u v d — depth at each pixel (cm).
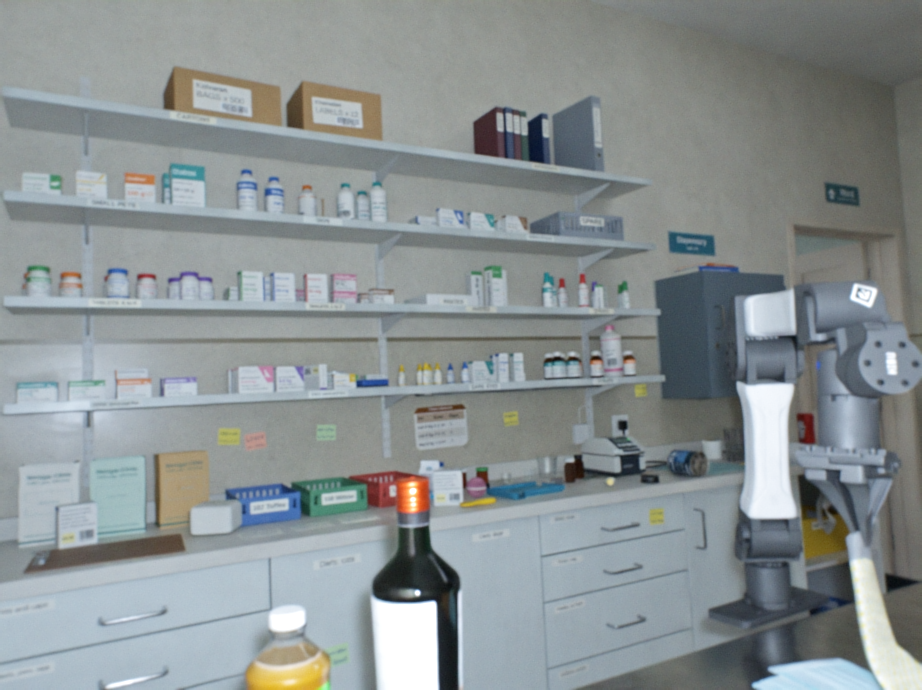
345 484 222.7
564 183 267.9
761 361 97.4
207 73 197.0
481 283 252.2
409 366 244.7
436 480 205.9
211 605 160.8
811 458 71.4
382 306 214.1
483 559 196.1
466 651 191.2
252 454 216.4
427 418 246.4
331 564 175.0
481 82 269.4
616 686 80.0
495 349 262.5
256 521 189.0
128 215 189.6
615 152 300.2
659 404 300.5
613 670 214.8
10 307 173.9
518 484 229.3
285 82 231.4
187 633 157.9
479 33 270.8
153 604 155.1
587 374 281.4
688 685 79.5
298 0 236.0
